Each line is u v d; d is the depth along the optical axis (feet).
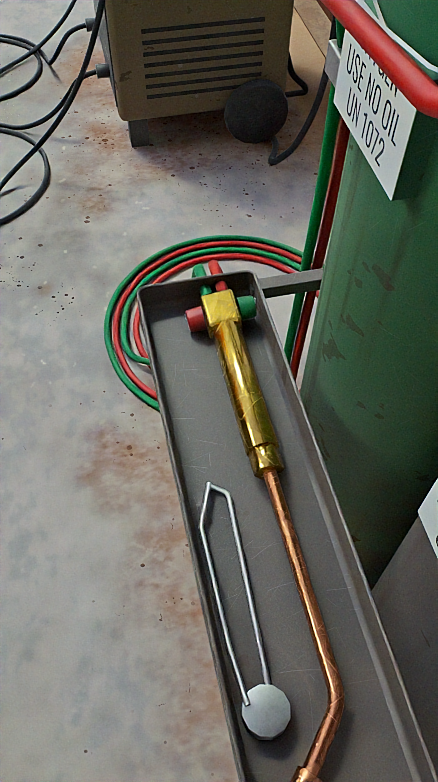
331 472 2.084
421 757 1.320
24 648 2.751
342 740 1.387
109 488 3.179
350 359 1.667
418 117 1.065
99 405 3.453
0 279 3.965
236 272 2.050
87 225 4.248
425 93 0.787
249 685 1.447
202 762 2.518
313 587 1.574
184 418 1.844
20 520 3.079
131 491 3.172
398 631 1.532
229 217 4.308
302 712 1.417
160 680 2.686
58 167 4.588
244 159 4.662
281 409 1.865
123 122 4.903
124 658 2.733
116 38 4.023
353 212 1.409
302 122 4.929
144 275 3.964
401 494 1.994
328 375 1.810
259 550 1.626
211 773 2.497
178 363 1.954
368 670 1.468
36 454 3.281
